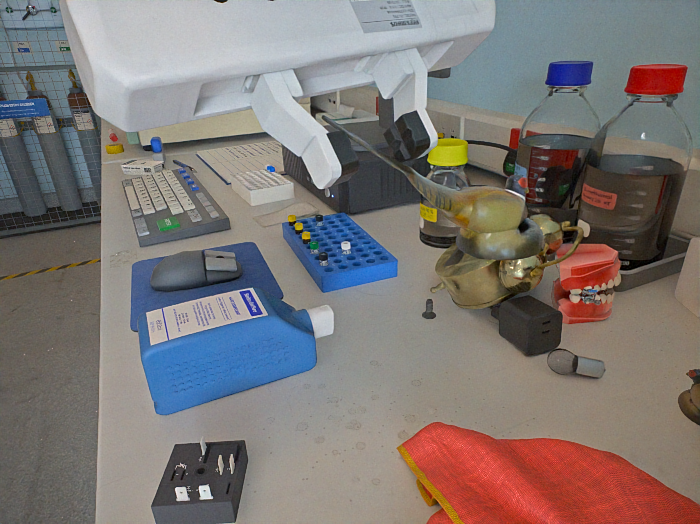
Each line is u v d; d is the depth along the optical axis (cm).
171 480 33.2
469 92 104.0
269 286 60.3
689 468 34.9
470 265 50.8
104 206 91.1
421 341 49.3
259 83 19.8
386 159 21.9
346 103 148.7
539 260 47.1
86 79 17.5
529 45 86.8
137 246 73.8
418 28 22.8
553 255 62.9
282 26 19.4
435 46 25.8
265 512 32.8
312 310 46.9
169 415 41.3
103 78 16.4
